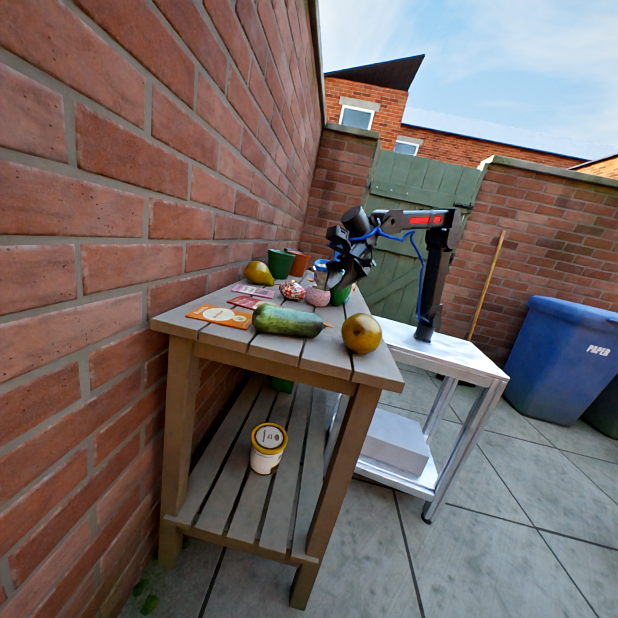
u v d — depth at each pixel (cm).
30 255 25.0
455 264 210.9
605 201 186.8
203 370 75.3
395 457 97.3
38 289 26.4
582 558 95.2
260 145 78.6
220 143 55.4
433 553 85.9
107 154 30.4
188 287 55.8
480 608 74.5
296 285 71.4
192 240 53.5
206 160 51.4
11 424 27.1
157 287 45.4
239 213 74.0
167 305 49.6
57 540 36.5
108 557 49.7
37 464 30.9
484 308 217.8
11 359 25.6
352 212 63.4
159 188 40.1
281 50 77.3
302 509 69.5
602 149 989.6
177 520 60.9
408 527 92.4
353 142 195.4
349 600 70.0
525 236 199.1
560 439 168.7
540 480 129.0
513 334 221.4
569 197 188.8
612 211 188.0
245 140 66.7
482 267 209.1
